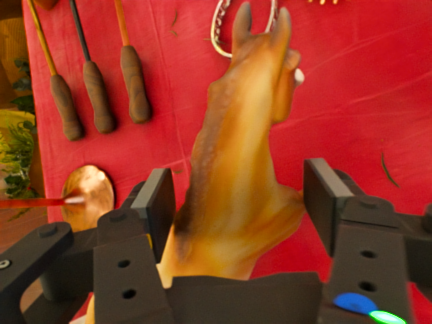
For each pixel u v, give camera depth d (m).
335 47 0.227
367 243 0.063
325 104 0.226
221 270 0.122
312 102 0.230
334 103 0.223
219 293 0.062
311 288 0.061
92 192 0.298
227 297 0.060
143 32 0.306
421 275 0.082
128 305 0.053
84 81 0.302
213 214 0.108
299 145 0.231
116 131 0.308
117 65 0.315
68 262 0.086
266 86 0.093
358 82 0.218
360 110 0.215
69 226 0.090
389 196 0.203
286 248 0.227
